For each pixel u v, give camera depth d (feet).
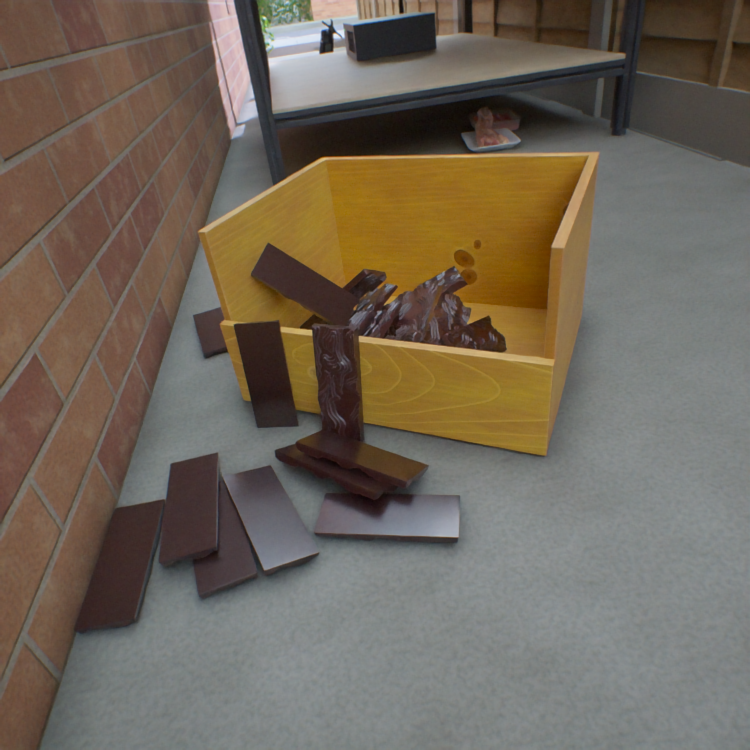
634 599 1.659
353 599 1.771
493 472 2.150
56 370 1.963
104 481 2.176
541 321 2.922
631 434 2.230
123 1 3.725
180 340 3.338
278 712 1.515
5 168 1.871
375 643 1.643
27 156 2.036
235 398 2.769
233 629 1.735
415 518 1.948
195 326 3.465
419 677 1.547
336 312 2.692
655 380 2.492
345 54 9.227
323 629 1.699
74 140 2.489
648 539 1.823
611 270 3.417
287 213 2.779
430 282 2.864
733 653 1.501
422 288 2.732
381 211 3.079
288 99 5.692
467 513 2.001
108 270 2.608
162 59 4.597
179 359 3.153
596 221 4.083
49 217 2.120
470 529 1.941
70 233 2.276
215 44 8.501
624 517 1.905
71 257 2.245
